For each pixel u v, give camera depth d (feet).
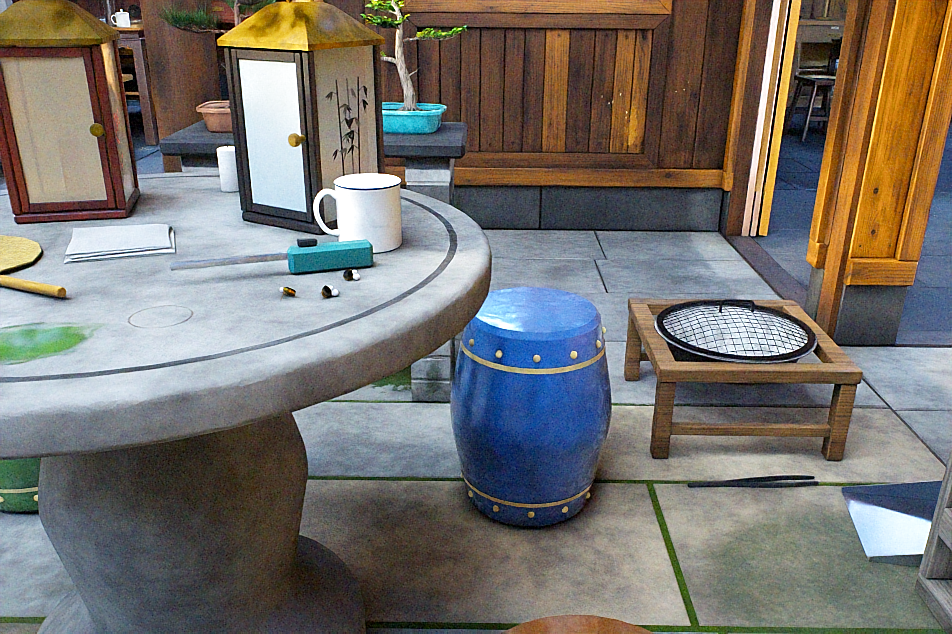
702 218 12.311
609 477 6.129
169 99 7.334
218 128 6.519
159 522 3.400
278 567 3.921
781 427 6.288
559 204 12.249
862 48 7.717
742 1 11.148
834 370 6.064
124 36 17.825
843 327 8.364
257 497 3.617
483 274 3.262
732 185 11.849
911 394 7.433
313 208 3.611
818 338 6.619
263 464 3.650
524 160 11.942
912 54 7.351
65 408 2.189
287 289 2.902
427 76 11.563
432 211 4.056
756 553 5.311
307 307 2.833
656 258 11.126
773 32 11.012
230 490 3.519
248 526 3.593
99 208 3.880
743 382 6.097
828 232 8.432
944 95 7.410
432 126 6.569
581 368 5.111
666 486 6.022
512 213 12.312
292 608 4.114
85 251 3.321
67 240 3.549
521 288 5.726
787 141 19.830
